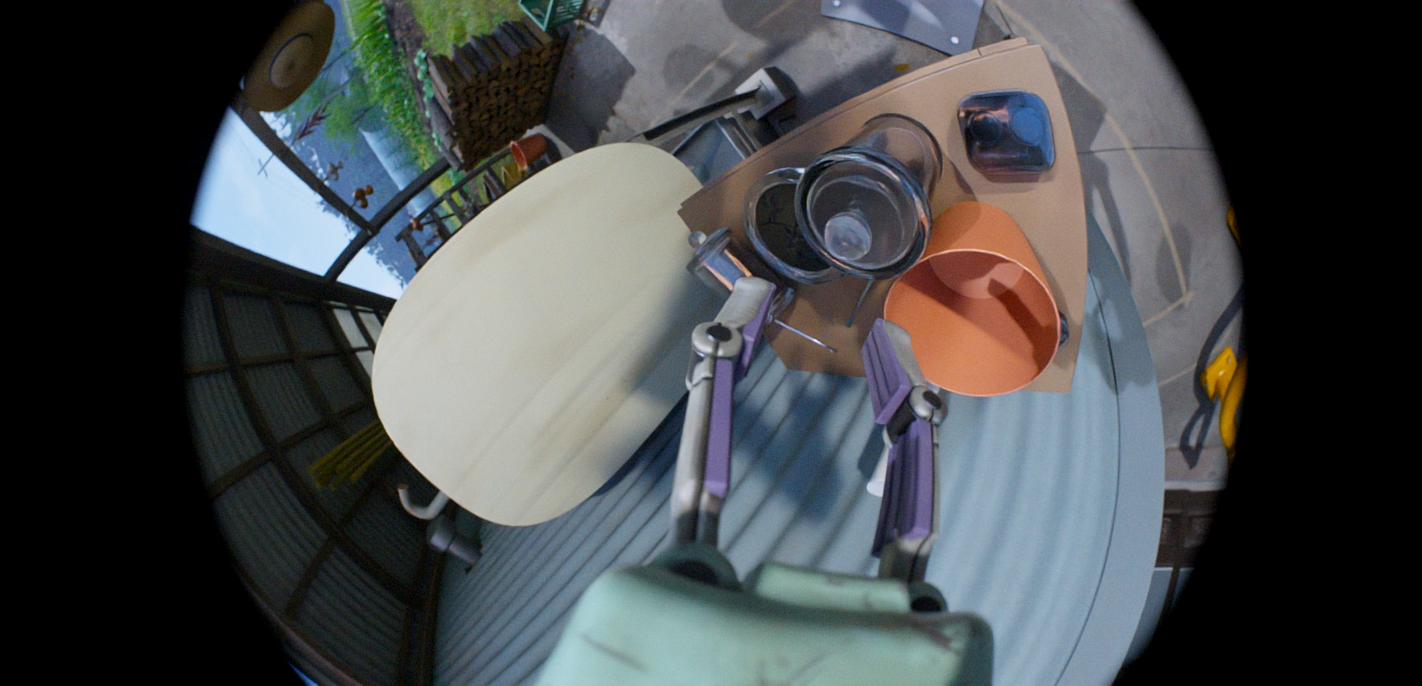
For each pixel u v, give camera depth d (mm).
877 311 343
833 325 416
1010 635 85
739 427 585
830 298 383
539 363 433
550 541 598
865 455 377
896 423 68
